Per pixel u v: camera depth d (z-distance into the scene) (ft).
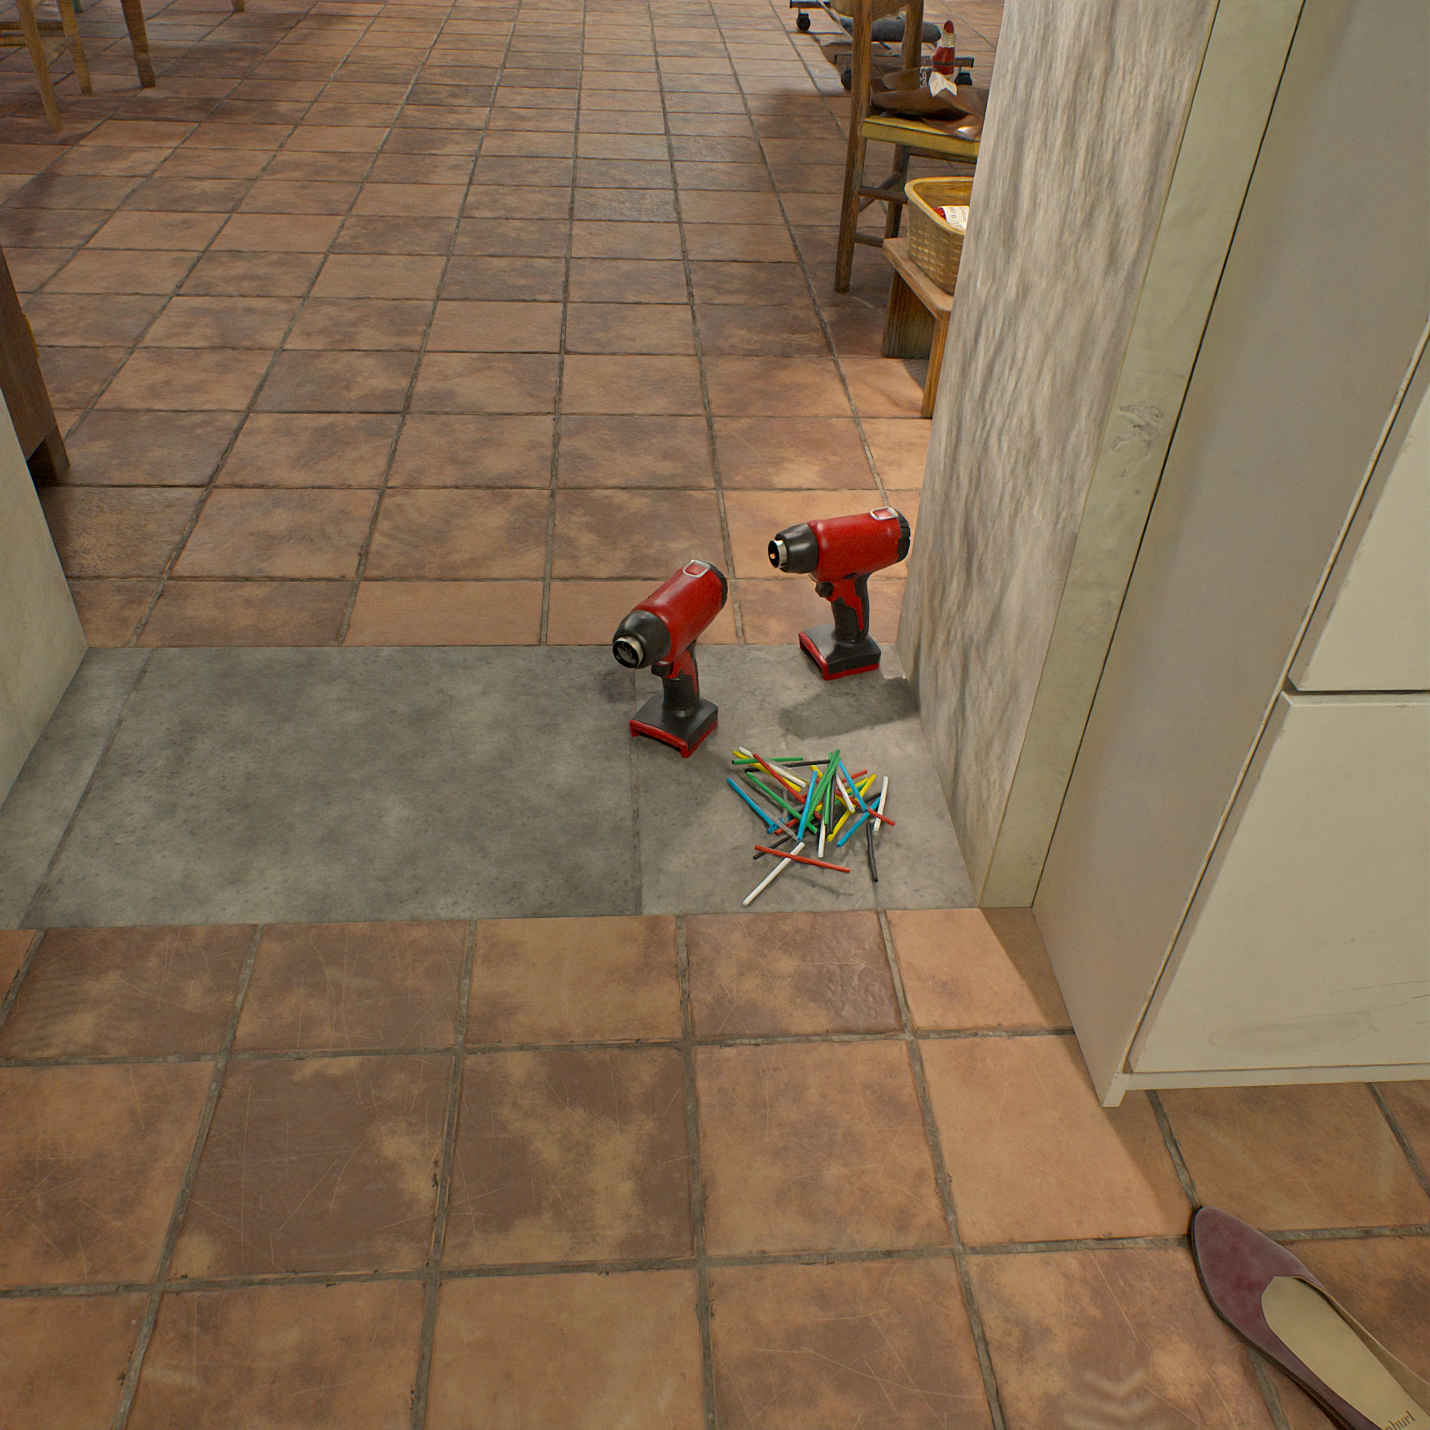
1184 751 2.947
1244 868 2.791
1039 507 3.432
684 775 4.487
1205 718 2.840
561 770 4.481
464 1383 2.836
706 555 5.661
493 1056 3.522
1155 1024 3.144
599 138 11.034
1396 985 3.107
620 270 8.478
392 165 10.142
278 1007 3.624
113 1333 2.890
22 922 3.844
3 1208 3.112
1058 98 3.271
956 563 4.282
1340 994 3.115
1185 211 2.663
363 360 7.156
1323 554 2.362
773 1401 2.835
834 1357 2.917
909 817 4.369
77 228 8.666
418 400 6.785
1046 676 3.451
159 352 7.126
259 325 7.484
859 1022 3.670
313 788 4.350
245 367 7.018
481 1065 3.497
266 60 12.827
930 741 4.645
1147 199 2.721
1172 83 2.590
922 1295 3.041
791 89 12.796
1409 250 2.100
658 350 7.448
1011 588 3.672
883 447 6.583
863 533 4.644
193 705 4.676
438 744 4.562
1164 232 2.690
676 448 6.468
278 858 4.082
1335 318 2.316
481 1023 3.608
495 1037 3.573
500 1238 3.106
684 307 8.006
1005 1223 3.197
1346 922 2.937
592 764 4.514
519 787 4.400
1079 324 3.123
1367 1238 3.208
